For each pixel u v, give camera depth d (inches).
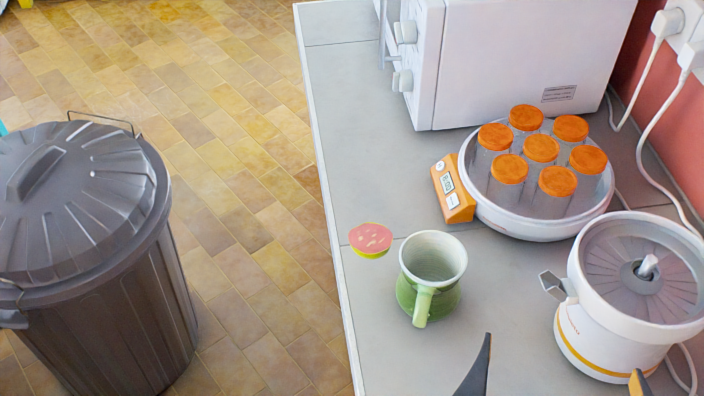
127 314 58.44
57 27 120.79
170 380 71.62
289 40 116.86
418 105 43.01
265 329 76.90
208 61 112.96
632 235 31.64
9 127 102.00
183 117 103.01
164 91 107.52
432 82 41.64
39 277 49.98
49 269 49.79
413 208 40.87
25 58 114.34
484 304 36.01
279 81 108.85
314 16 55.77
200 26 120.32
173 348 68.40
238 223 88.03
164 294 62.68
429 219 40.24
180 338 69.54
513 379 32.98
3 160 55.36
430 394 32.50
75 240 50.65
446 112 43.78
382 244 34.92
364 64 51.06
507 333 34.77
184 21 121.53
